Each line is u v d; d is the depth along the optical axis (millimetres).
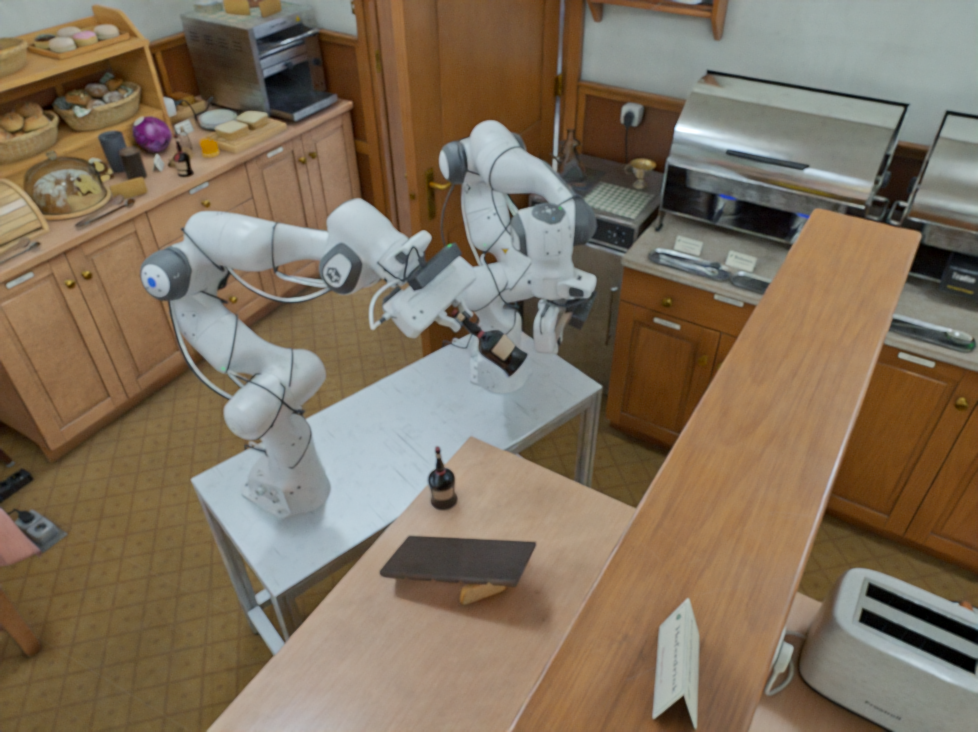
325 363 3353
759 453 695
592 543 1548
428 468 1917
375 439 1999
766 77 2559
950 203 2013
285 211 3437
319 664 1351
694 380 2574
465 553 1450
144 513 2706
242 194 3181
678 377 2608
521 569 1369
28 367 2625
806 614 1430
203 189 3000
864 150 2094
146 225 2830
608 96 2881
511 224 1545
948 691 1138
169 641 2319
